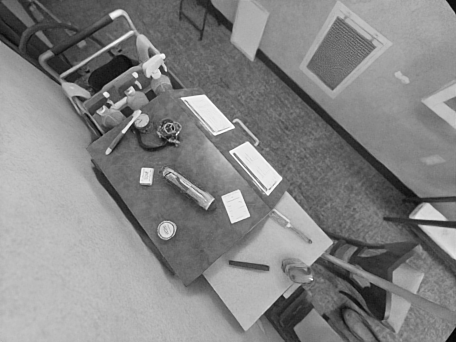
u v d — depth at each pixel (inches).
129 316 14.60
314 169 71.75
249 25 72.72
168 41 84.71
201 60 82.48
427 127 49.90
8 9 53.28
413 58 43.18
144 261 21.76
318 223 67.44
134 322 14.61
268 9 63.60
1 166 14.48
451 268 64.31
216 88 79.40
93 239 17.13
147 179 22.13
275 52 73.31
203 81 80.16
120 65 41.42
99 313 12.73
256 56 82.90
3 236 11.15
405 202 69.04
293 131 75.13
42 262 11.93
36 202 14.76
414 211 61.01
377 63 49.06
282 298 62.25
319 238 28.24
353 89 58.36
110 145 22.97
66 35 85.31
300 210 29.15
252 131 75.14
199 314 23.97
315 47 58.92
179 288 24.29
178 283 25.01
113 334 12.56
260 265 27.34
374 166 71.15
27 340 8.86
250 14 69.55
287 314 57.76
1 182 13.52
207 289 32.38
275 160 72.54
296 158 72.70
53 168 19.57
